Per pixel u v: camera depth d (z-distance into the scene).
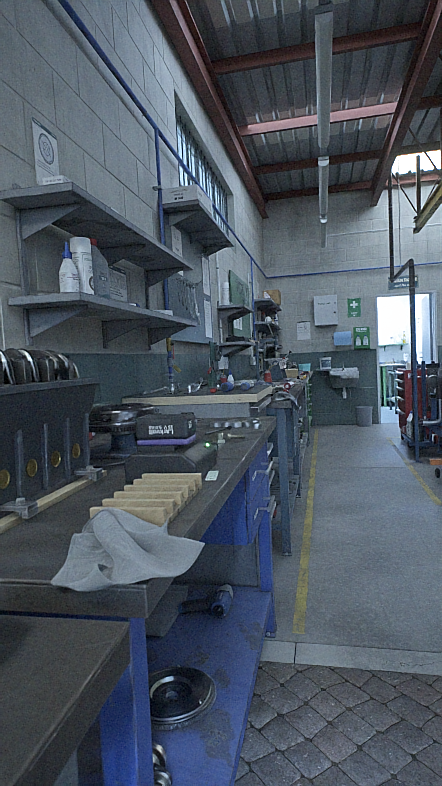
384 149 5.979
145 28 2.768
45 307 1.520
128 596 0.559
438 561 2.684
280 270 8.028
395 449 5.785
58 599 0.577
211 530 1.591
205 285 3.790
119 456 1.304
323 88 3.022
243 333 5.544
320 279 7.914
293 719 1.577
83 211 1.560
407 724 1.535
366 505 3.721
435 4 3.401
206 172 4.514
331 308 7.763
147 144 2.714
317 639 2.006
